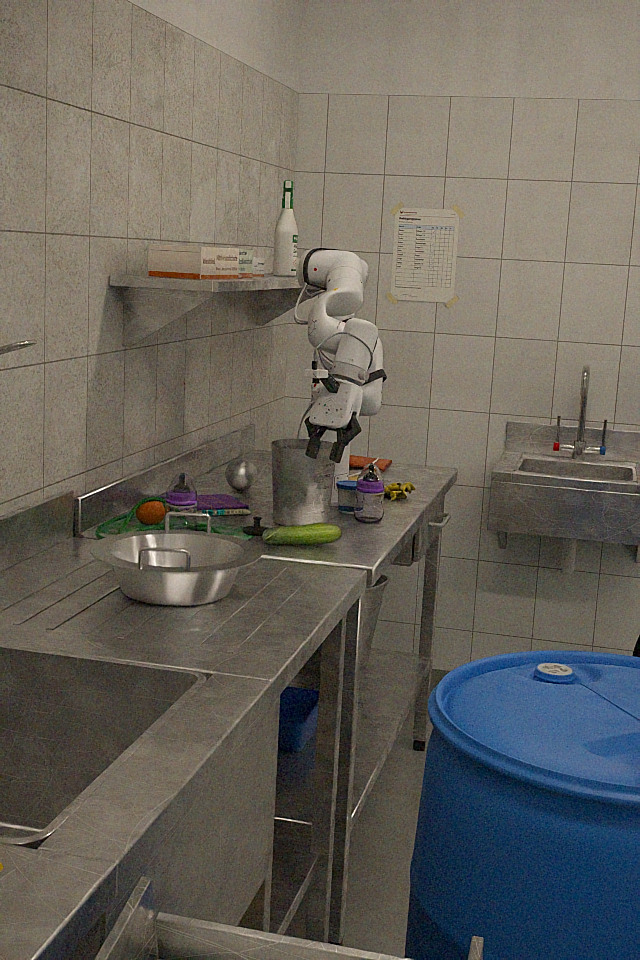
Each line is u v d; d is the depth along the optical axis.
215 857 1.555
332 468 2.724
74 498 2.543
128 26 2.613
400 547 2.700
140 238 2.785
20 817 1.877
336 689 2.373
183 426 3.183
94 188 2.523
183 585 2.056
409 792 3.431
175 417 3.118
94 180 2.519
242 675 1.763
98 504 2.631
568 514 3.556
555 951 1.433
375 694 3.340
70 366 2.490
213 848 1.542
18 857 1.213
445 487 3.369
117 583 2.203
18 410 2.289
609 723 1.559
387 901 2.846
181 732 1.544
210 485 3.152
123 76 2.612
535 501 3.573
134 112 2.686
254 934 0.642
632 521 3.515
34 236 2.287
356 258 2.832
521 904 1.451
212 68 3.145
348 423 2.587
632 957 1.409
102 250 2.589
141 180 2.759
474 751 1.491
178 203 2.998
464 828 1.512
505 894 1.464
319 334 2.625
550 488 3.556
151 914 0.646
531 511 3.581
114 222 2.636
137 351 2.830
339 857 2.563
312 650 1.980
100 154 2.536
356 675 2.489
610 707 1.621
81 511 2.549
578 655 1.858
